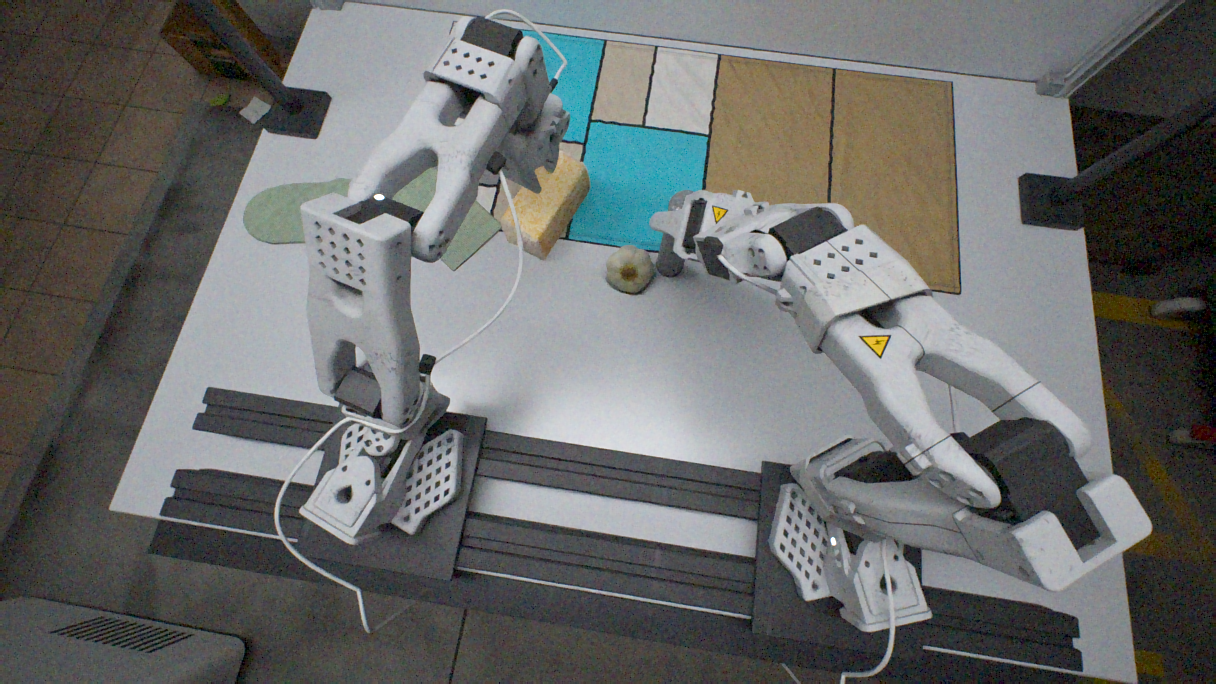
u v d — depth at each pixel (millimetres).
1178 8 462
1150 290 1272
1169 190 986
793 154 557
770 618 389
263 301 512
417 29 608
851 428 474
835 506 302
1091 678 1036
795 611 390
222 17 449
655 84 584
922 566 441
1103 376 1211
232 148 1398
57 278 1292
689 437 473
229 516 417
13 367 1227
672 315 506
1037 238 528
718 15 562
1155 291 1271
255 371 492
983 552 196
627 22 590
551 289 514
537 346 498
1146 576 1089
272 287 516
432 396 352
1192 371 1214
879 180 547
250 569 445
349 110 576
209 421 439
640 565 406
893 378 208
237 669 1002
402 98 580
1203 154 886
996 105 575
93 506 1137
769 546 403
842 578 351
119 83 1460
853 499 274
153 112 1432
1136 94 794
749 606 397
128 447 1173
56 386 1214
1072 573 173
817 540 388
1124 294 1269
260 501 421
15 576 1097
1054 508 181
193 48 1365
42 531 1123
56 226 1333
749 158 556
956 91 580
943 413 478
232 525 415
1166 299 1265
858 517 274
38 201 1354
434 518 410
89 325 1256
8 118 1428
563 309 508
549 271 520
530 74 303
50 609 1005
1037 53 548
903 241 527
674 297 512
